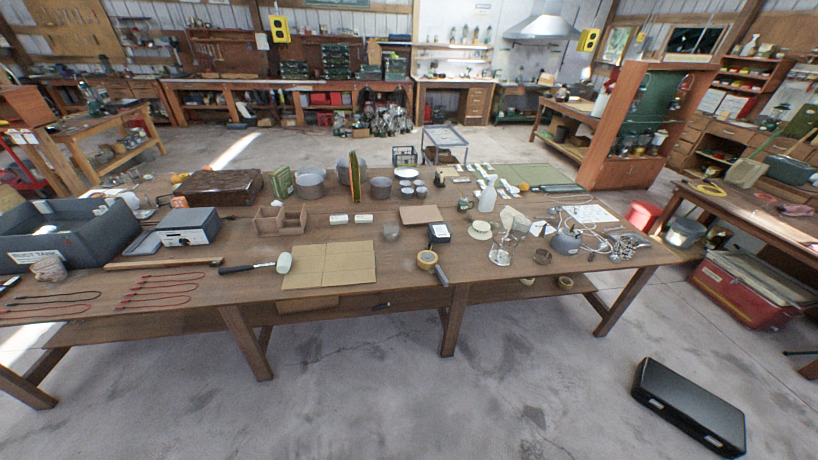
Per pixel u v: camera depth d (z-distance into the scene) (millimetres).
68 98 5811
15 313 1189
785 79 3778
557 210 2008
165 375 1809
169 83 5354
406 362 1932
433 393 1775
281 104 5844
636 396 1766
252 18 5372
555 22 5702
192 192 1811
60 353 1711
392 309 1970
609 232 1819
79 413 1622
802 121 3418
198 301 1271
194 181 1914
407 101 6184
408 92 6081
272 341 2024
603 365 1962
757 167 2432
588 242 1725
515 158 5042
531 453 1541
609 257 1604
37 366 1592
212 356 1920
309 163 4564
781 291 2116
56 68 5233
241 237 1651
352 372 1864
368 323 2172
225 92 5575
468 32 6059
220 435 1559
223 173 2027
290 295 1316
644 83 3356
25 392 1517
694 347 2099
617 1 6117
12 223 1420
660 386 1729
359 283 1383
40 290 1291
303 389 1768
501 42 6264
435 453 1526
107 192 2010
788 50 3753
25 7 4966
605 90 6429
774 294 2091
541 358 1988
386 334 2101
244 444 1530
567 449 1561
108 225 1451
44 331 2027
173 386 1757
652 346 2094
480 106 6326
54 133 3097
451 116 7161
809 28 3569
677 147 4684
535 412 1706
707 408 1636
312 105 6020
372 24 5851
